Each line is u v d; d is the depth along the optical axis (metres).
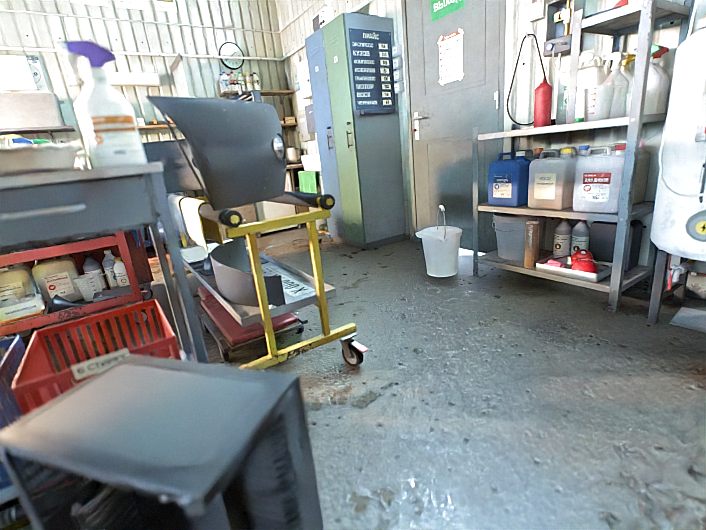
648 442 0.987
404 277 2.437
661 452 0.953
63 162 0.795
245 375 0.701
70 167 0.826
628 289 1.905
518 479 0.922
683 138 1.303
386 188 3.165
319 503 0.773
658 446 0.971
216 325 1.796
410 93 2.932
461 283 2.228
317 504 0.763
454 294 2.079
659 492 0.851
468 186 2.683
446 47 2.547
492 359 1.431
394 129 3.092
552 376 1.295
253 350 1.699
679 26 1.561
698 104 1.238
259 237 4.231
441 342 1.594
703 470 0.893
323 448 1.086
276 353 1.302
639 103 1.421
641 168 1.685
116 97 0.768
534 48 2.078
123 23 3.613
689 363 1.284
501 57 2.236
